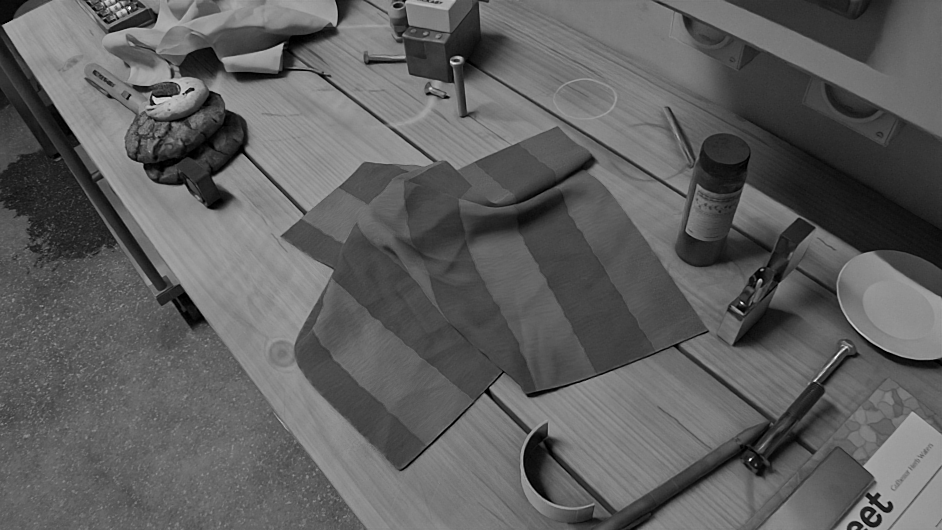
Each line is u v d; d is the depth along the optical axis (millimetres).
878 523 355
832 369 414
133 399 1458
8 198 1918
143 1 759
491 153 571
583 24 669
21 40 770
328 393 439
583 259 491
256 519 1270
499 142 579
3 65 953
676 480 377
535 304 469
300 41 704
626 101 600
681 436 403
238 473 1332
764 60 530
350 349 457
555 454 405
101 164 608
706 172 417
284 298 493
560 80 626
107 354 1539
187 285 508
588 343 447
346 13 731
